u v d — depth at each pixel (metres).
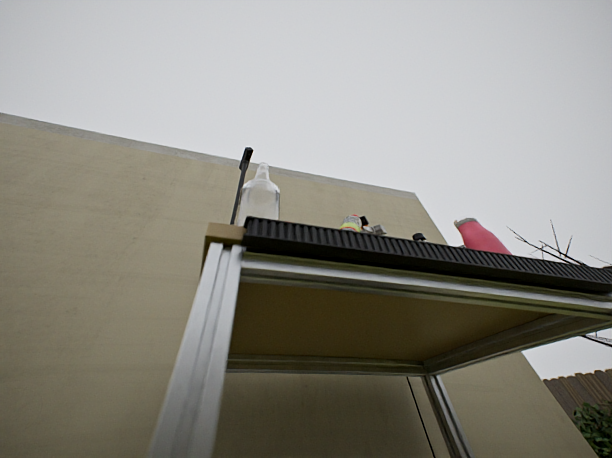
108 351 0.903
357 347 0.847
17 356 0.847
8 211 1.201
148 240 1.260
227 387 0.907
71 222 1.233
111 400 0.818
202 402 0.251
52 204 1.282
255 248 0.404
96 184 1.445
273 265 0.389
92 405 0.802
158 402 0.838
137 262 1.162
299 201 1.797
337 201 1.915
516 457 0.993
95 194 1.391
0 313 0.917
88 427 0.770
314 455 0.841
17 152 1.478
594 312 0.550
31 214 1.216
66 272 1.061
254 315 0.619
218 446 0.801
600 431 3.850
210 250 0.379
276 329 0.696
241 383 0.925
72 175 1.451
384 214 1.943
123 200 1.407
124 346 0.923
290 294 0.543
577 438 1.103
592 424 4.139
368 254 0.417
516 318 0.686
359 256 0.420
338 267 0.433
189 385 0.258
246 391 0.912
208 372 0.269
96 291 1.033
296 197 1.823
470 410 1.062
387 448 0.902
